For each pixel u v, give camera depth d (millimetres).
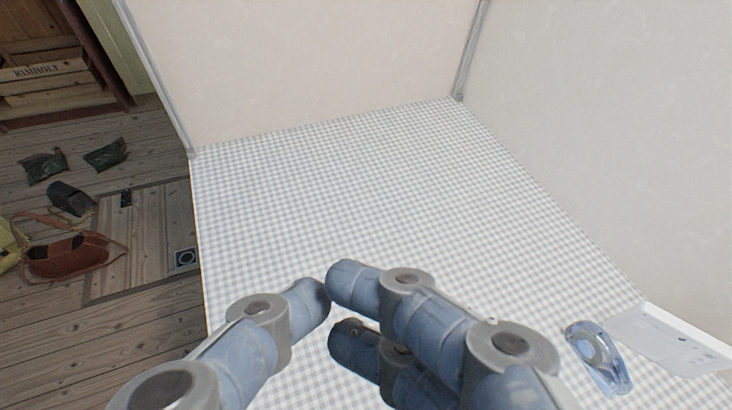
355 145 814
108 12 1700
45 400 1128
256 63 687
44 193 1659
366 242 645
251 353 85
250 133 810
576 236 679
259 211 678
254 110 767
